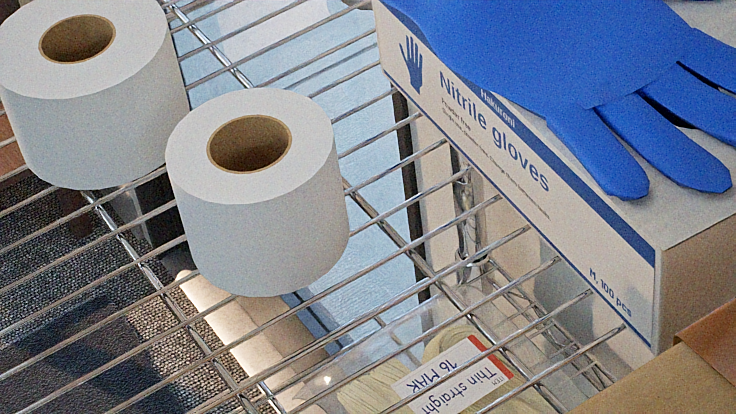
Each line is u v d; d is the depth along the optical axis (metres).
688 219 0.592
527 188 0.676
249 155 0.696
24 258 2.621
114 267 2.580
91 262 2.595
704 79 0.696
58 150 0.731
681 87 0.638
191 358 2.413
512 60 0.665
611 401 0.437
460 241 1.184
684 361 0.444
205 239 0.667
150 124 0.736
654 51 0.654
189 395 2.359
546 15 0.683
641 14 0.673
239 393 0.647
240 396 0.648
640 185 0.600
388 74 0.776
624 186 0.599
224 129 0.678
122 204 2.643
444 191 1.284
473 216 1.158
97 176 0.742
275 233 0.655
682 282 0.603
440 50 0.677
